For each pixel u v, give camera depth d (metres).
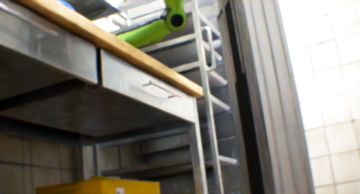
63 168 2.029
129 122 1.795
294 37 3.119
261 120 1.131
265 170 1.115
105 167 2.360
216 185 1.904
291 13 3.169
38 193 1.453
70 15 1.116
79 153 2.091
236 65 1.299
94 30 1.213
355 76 2.876
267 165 1.100
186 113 1.798
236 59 1.295
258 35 1.177
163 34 1.677
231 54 1.331
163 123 1.944
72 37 1.157
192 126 1.874
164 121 1.849
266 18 1.198
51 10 1.045
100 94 1.378
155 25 1.666
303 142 1.104
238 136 1.322
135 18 2.874
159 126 1.949
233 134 2.413
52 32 1.007
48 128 1.897
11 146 1.747
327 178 2.811
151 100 1.522
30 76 1.148
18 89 1.238
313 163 2.873
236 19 1.267
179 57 2.371
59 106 1.456
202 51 2.078
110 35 1.292
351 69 2.897
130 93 1.392
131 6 2.362
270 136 1.095
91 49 1.234
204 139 2.476
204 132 2.550
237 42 1.264
